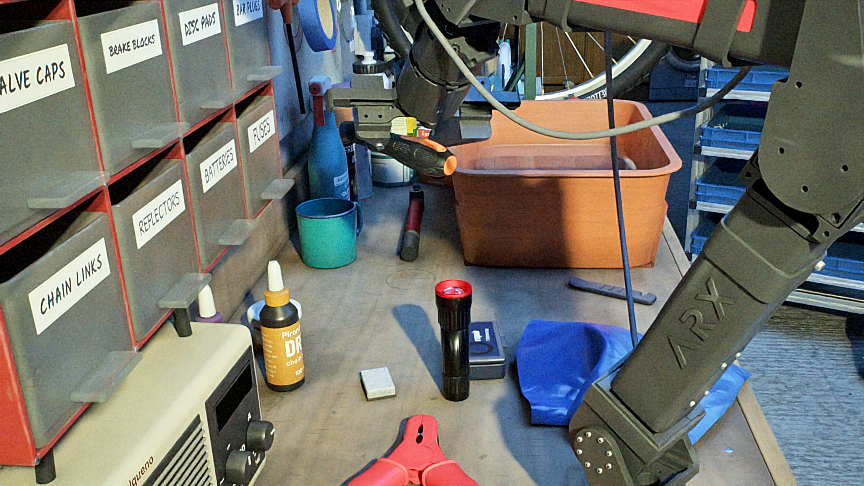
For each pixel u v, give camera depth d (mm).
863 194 410
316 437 786
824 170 407
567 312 1019
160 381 601
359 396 852
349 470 736
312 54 1356
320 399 849
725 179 2911
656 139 1216
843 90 390
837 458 2181
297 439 784
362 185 1452
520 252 1137
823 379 2550
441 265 1171
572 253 1130
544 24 6286
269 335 839
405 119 1759
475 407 826
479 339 904
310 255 1169
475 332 920
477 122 729
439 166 742
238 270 1057
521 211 1107
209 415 609
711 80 2539
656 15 468
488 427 792
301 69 1288
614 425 569
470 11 560
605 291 1057
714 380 545
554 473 723
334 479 725
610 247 1120
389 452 760
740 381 824
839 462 2165
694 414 578
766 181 430
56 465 510
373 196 1479
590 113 1486
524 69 1589
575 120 1492
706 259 488
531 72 1583
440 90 642
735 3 429
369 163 1454
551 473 723
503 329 982
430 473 696
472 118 724
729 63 450
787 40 419
